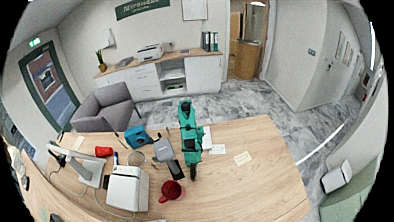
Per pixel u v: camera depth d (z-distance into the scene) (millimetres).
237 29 3041
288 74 1626
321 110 1507
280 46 1639
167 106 1966
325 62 872
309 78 1133
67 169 374
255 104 1849
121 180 318
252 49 1965
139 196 307
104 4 998
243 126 642
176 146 579
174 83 2213
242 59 2198
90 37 1318
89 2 822
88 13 972
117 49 1662
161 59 1552
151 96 1993
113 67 1683
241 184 399
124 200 259
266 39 1892
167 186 387
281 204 274
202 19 1537
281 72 1817
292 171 375
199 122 1651
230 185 405
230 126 652
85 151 521
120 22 1342
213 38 1523
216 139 595
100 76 1526
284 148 485
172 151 364
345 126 951
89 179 358
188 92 2028
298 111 1571
